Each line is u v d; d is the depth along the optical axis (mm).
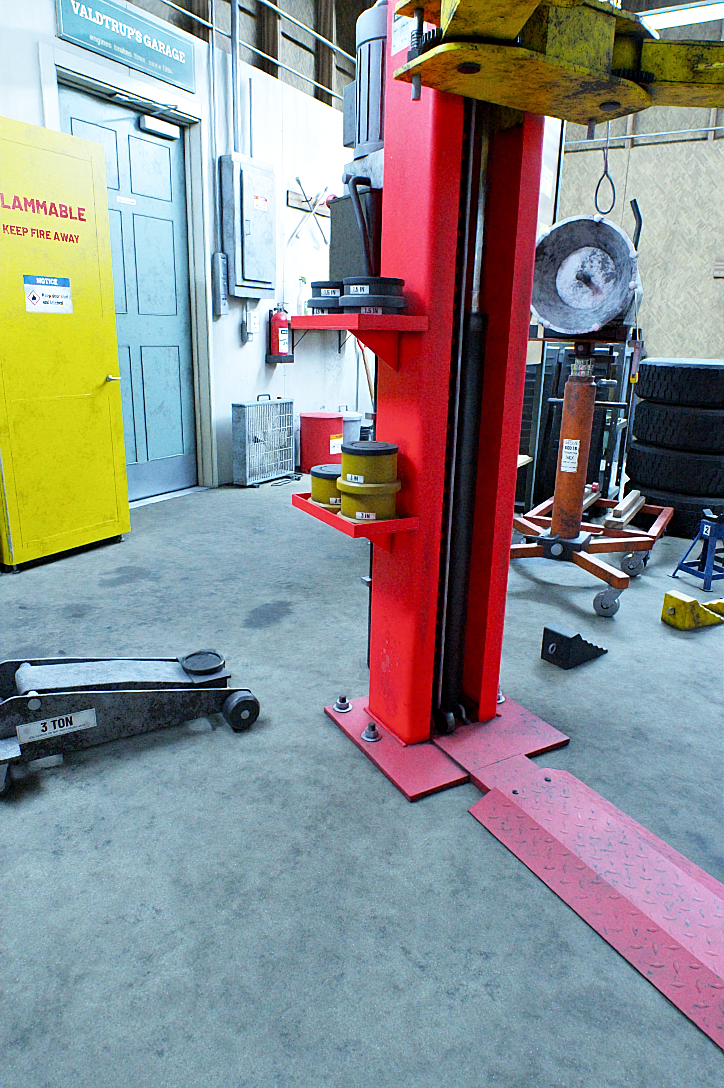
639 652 2147
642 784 1504
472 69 1101
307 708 1782
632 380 2343
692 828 1369
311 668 1996
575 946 1094
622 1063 913
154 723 1612
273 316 4416
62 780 1470
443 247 1312
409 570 1493
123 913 1136
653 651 2156
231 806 1405
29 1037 927
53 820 1348
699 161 5236
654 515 3477
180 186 3785
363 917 1142
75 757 1551
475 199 1418
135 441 3804
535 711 1793
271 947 1081
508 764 1527
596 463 3640
